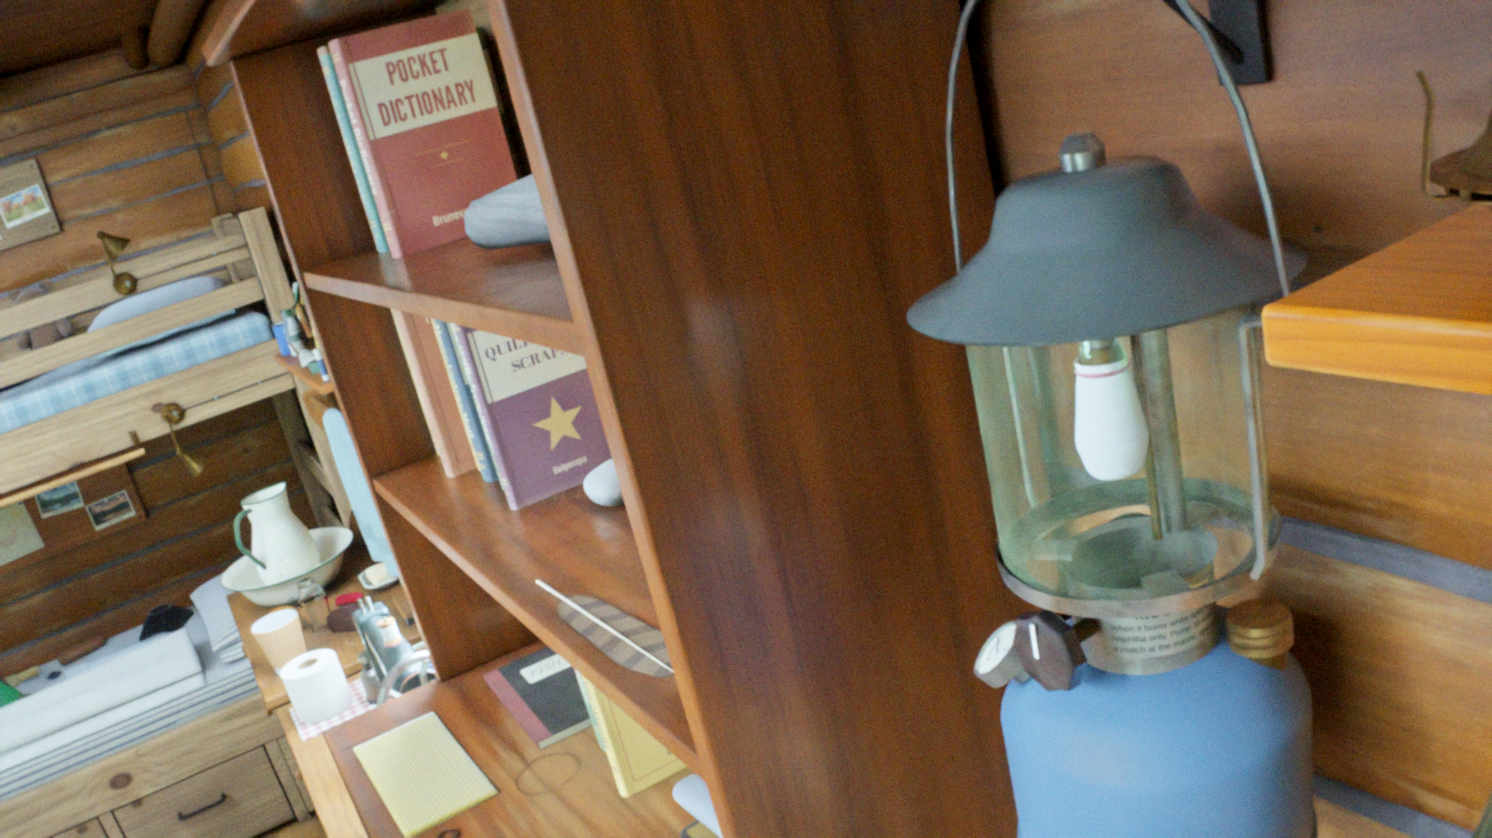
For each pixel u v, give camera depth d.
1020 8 0.566
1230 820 0.434
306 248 1.210
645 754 1.055
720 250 0.528
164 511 3.788
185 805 3.084
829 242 0.556
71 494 3.610
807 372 0.562
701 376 0.534
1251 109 0.465
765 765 0.591
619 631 0.769
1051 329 0.378
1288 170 0.459
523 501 1.062
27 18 2.684
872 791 0.630
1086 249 0.392
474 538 1.014
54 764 2.932
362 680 2.150
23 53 3.132
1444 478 0.444
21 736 2.957
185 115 3.606
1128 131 0.526
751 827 0.594
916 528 0.612
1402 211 0.423
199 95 3.577
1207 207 0.504
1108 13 0.517
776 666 0.583
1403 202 0.421
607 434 0.532
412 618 2.487
